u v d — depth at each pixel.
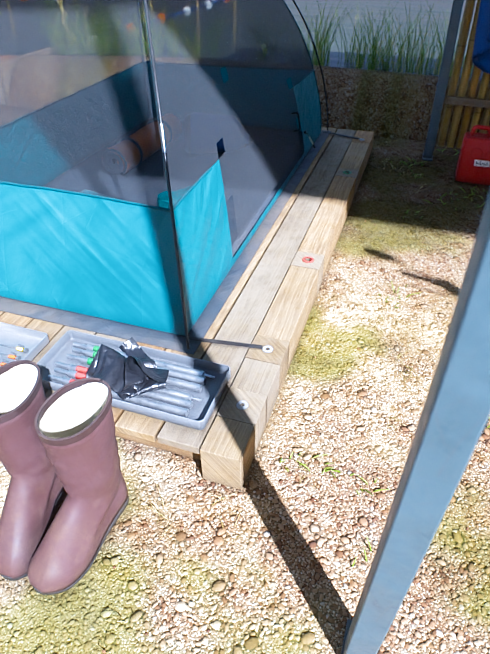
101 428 0.967
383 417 1.426
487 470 1.278
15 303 1.673
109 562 1.110
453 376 0.441
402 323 1.756
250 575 1.083
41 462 1.092
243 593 1.053
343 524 1.173
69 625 1.005
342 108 3.347
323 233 2.012
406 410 1.444
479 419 0.461
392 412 1.440
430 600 1.031
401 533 0.611
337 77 3.385
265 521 1.184
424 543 0.608
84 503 1.054
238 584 1.069
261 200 2.241
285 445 1.353
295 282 1.743
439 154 3.032
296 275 1.777
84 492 1.031
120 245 1.463
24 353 1.473
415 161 2.896
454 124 2.863
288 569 1.092
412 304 1.841
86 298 1.580
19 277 1.639
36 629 0.998
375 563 0.702
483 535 1.140
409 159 2.925
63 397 1.022
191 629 0.998
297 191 2.330
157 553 1.126
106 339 1.471
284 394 1.503
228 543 1.142
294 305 1.639
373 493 1.236
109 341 1.472
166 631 0.996
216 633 0.992
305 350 1.655
